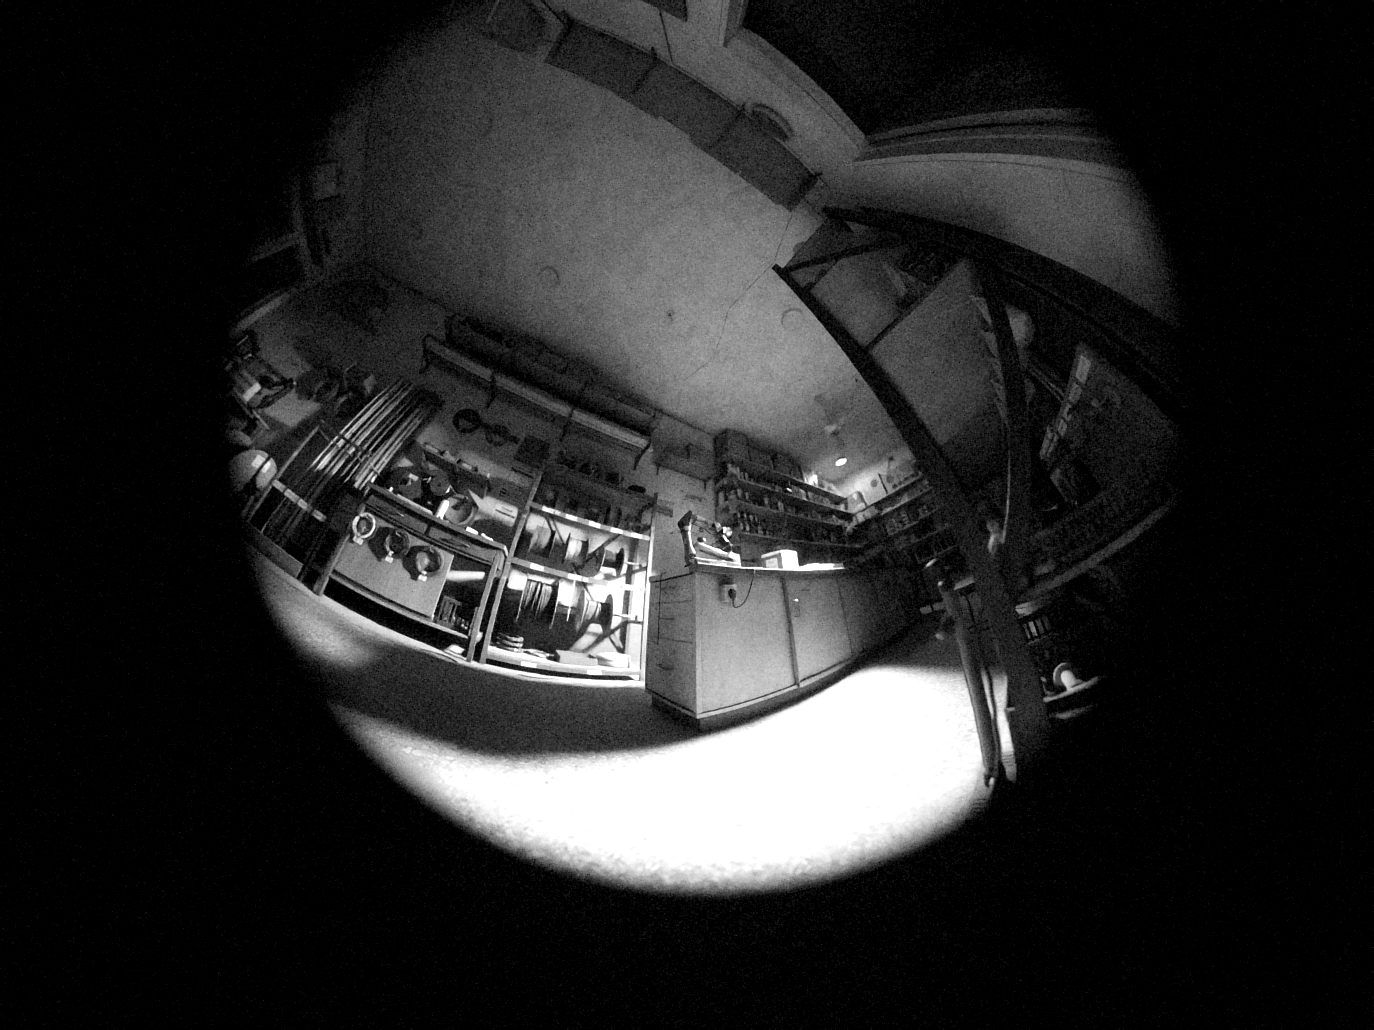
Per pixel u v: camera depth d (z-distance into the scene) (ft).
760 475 14.586
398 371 5.603
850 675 3.413
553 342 10.629
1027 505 0.827
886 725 1.320
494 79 3.131
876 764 0.789
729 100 3.335
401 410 4.961
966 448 4.365
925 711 1.264
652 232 7.817
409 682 0.994
